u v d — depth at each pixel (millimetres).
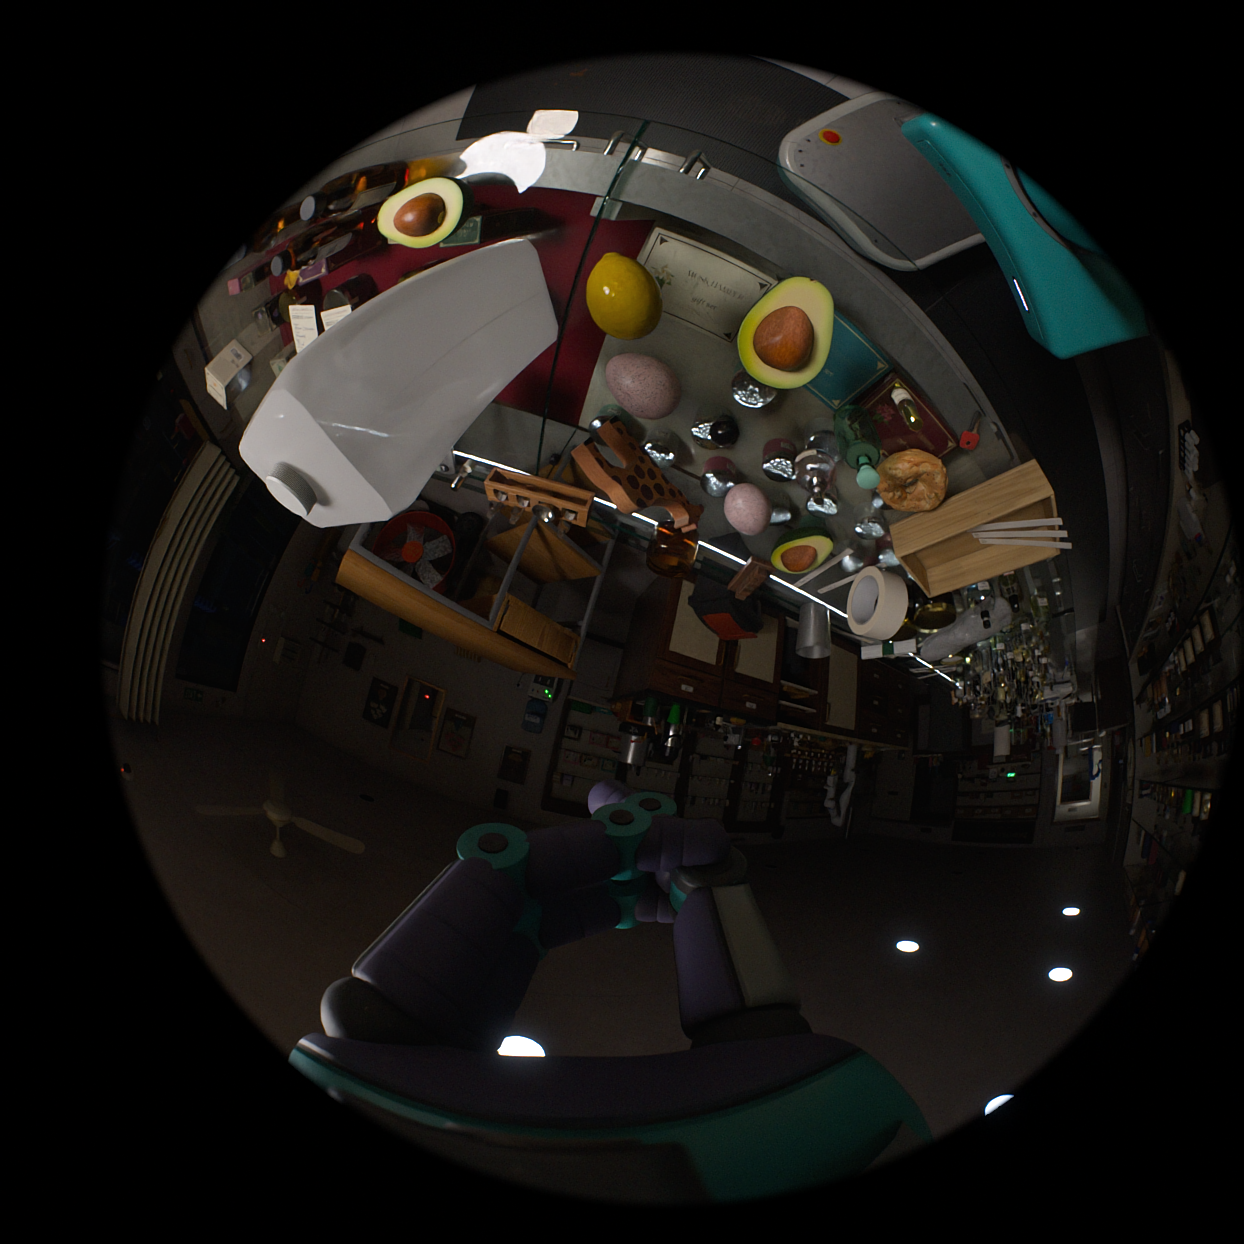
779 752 2609
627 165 67
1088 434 374
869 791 5968
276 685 1933
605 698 3847
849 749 2525
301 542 2039
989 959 632
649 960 1291
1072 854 1316
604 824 61
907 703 2852
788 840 4860
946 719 2836
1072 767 4020
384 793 2293
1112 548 639
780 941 1592
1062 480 634
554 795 3696
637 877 60
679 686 1871
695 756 4388
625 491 326
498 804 3269
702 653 1993
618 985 1003
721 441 295
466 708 3544
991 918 1094
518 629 1147
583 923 52
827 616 609
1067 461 548
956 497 284
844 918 1871
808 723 2340
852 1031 551
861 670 2624
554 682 3770
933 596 404
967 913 1352
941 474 248
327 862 849
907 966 962
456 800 3170
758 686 2094
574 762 3797
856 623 481
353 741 2728
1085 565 878
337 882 770
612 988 968
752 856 3880
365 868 1061
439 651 3557
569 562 1490
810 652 645
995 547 313
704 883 53
